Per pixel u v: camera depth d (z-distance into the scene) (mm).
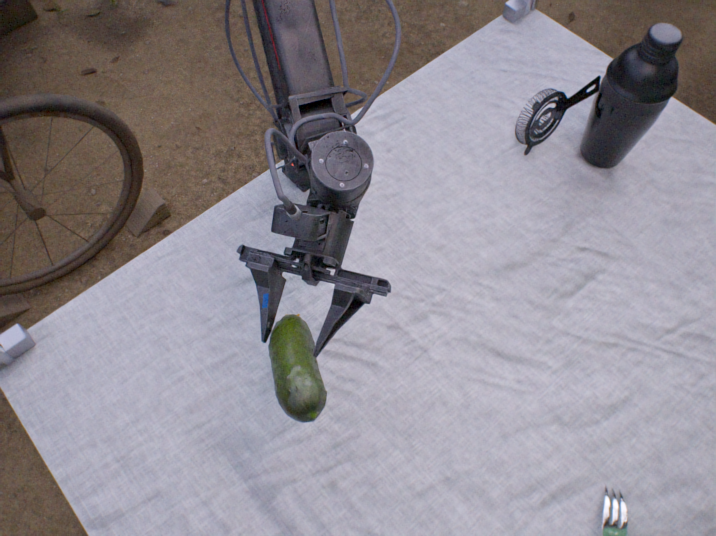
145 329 784
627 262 828
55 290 1673
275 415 728
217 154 1905
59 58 2121
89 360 764
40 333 783
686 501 677
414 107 972
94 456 706
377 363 759
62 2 2273
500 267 826
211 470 697
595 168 908
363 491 684
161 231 1767
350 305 655
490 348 768
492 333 778
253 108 2000
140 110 2002
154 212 1731
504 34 1055
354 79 2064
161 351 769
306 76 643
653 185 892
